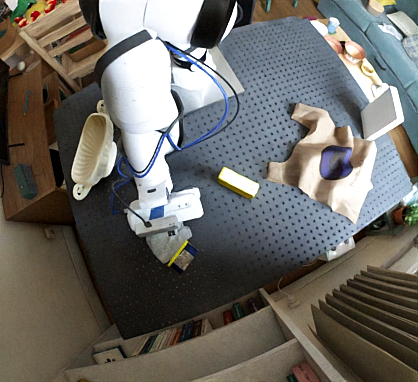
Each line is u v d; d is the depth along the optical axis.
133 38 0.227
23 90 0.975
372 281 0.617
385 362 0.300
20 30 0.722
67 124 0.784
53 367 0.707
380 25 1.321
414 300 0.394
